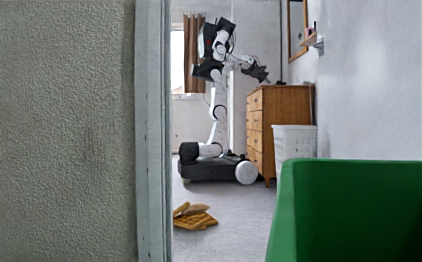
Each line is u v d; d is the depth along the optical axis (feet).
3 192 1.852
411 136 2.539
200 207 4.477
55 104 1.843
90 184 1.868
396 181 1.238
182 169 6.908
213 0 12.302
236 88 9.538
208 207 4.633
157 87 1.823
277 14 9.491
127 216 1.882
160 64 1.852
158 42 1.816
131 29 1.841
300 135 5.195
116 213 1.879
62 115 1.847
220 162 7.388
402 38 2.624
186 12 12.482
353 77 3.705
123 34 1.840
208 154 7.274
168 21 1.926
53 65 1.833
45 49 1.828
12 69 1.825
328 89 4.542
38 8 1.816
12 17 1.811
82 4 1.825
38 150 1.850
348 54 3.824
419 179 1.202
